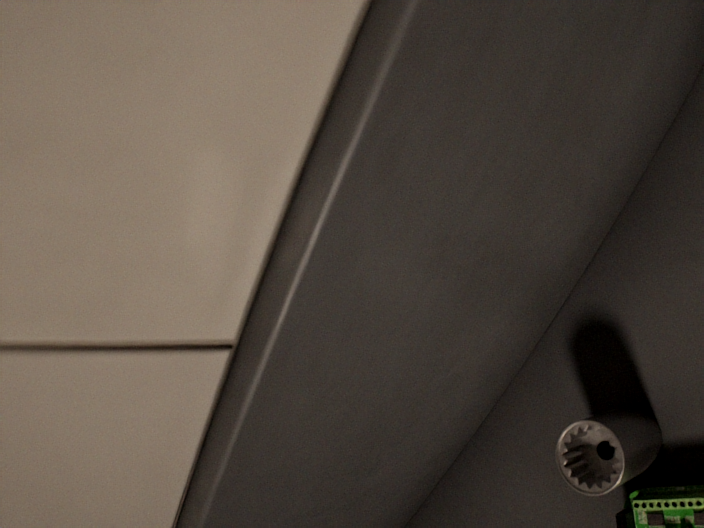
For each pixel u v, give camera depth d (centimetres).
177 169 14.0
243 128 14.2
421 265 18.7
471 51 14.4
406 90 14.1
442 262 19.2
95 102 11.8
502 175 18.1
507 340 25.3
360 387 21.3
